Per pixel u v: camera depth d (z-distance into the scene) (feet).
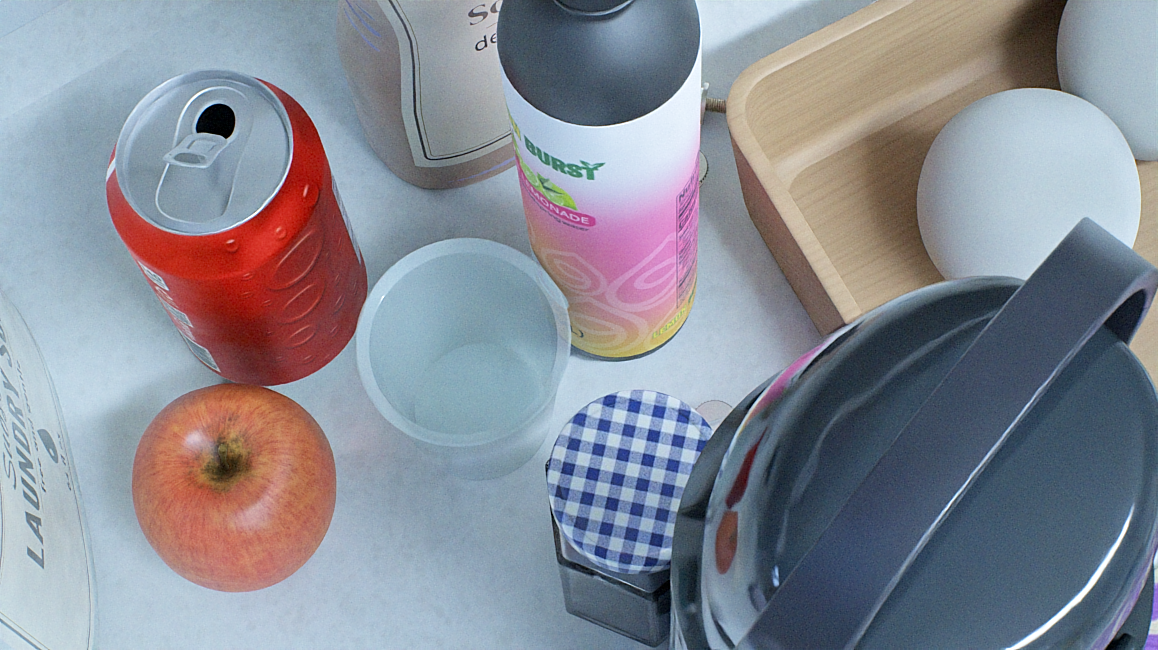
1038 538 1.102
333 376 2.106
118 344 2.134
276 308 1.906
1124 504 1.113
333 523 2.045
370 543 2.035
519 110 1.629
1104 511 1.110
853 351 1.161
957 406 1.027
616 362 2.094
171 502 1.872
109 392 2.114
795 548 1.113
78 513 2.000
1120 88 1.986
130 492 2.070
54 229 2.190
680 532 1.340
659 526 1.755
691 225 1.880
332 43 2.259
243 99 1.838
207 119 1.963
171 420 1.907
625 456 1.781
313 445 1.919
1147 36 1.961
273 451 1.887
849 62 2.052
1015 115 1.927
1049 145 1.901
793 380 1.181
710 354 2.091
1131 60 1.971
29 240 2.187
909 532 1.011
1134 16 1.968
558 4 1.519
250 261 1.809
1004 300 1.162
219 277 1.812
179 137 1.827
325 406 2.094
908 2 2.014
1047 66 2.175
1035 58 2.179
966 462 1.016
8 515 1.728
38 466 1.879
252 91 1.840
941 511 1.011
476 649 1.988
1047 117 1.920
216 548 1.874
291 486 1.888
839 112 2.128
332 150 2.207
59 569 1.870
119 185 1.799
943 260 1.975
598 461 1.781
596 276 1.868
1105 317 1.059
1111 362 1.144
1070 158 1.896
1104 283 1.068
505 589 2.009
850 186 2.133
